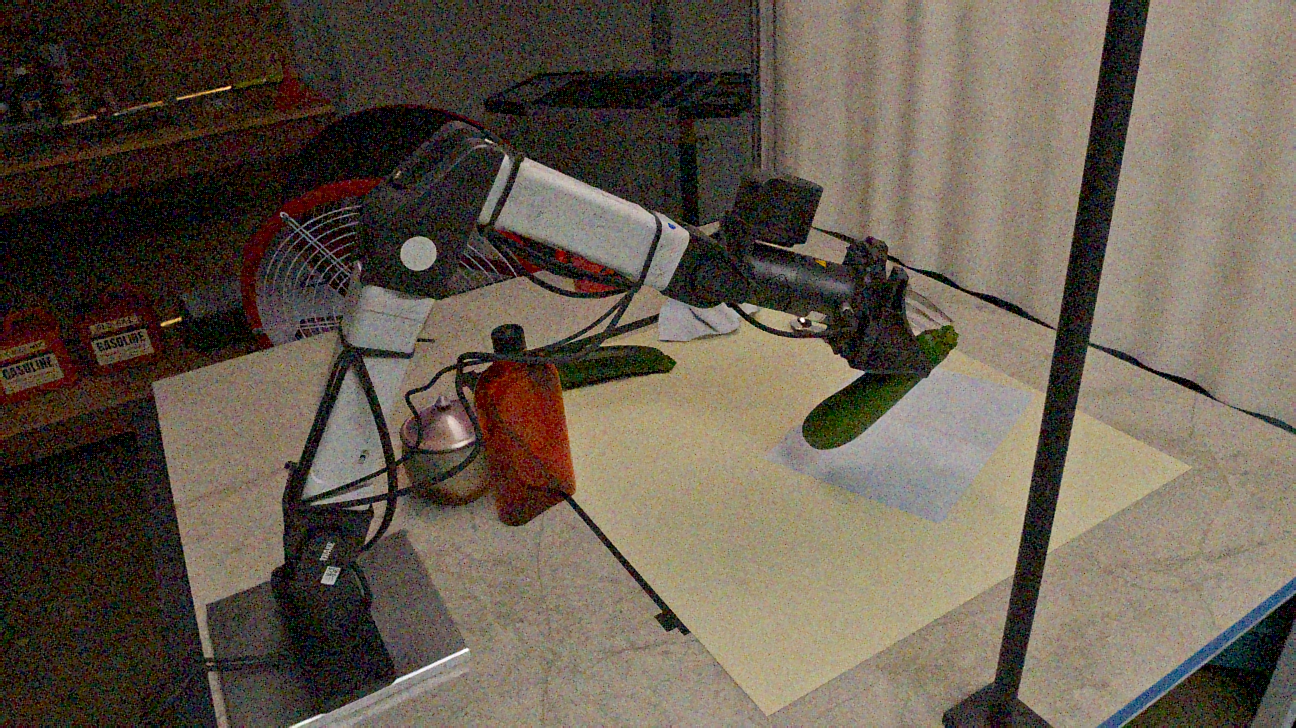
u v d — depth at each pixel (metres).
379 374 0.701
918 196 1.388
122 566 2.071
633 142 3.418
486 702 0.741
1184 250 1.042
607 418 1.111
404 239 0.641
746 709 0.717
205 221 2.835
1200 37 0.954
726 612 0.810
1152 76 1.016
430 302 0.684
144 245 2.772
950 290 1.363
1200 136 0.985
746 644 0.775
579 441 1.071
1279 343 0.979
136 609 1.940
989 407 1.071
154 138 2.131
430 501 0.989
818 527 0.904
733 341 1.265
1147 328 1.118
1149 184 1.062
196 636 0.833
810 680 0.736
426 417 0.951
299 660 0.764
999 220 1.284
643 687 0.744
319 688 0.735
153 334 2.467
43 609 1.957
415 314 0.683
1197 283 1.048
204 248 2.866
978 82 1.229
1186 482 0.924
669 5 3.267
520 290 1.475
